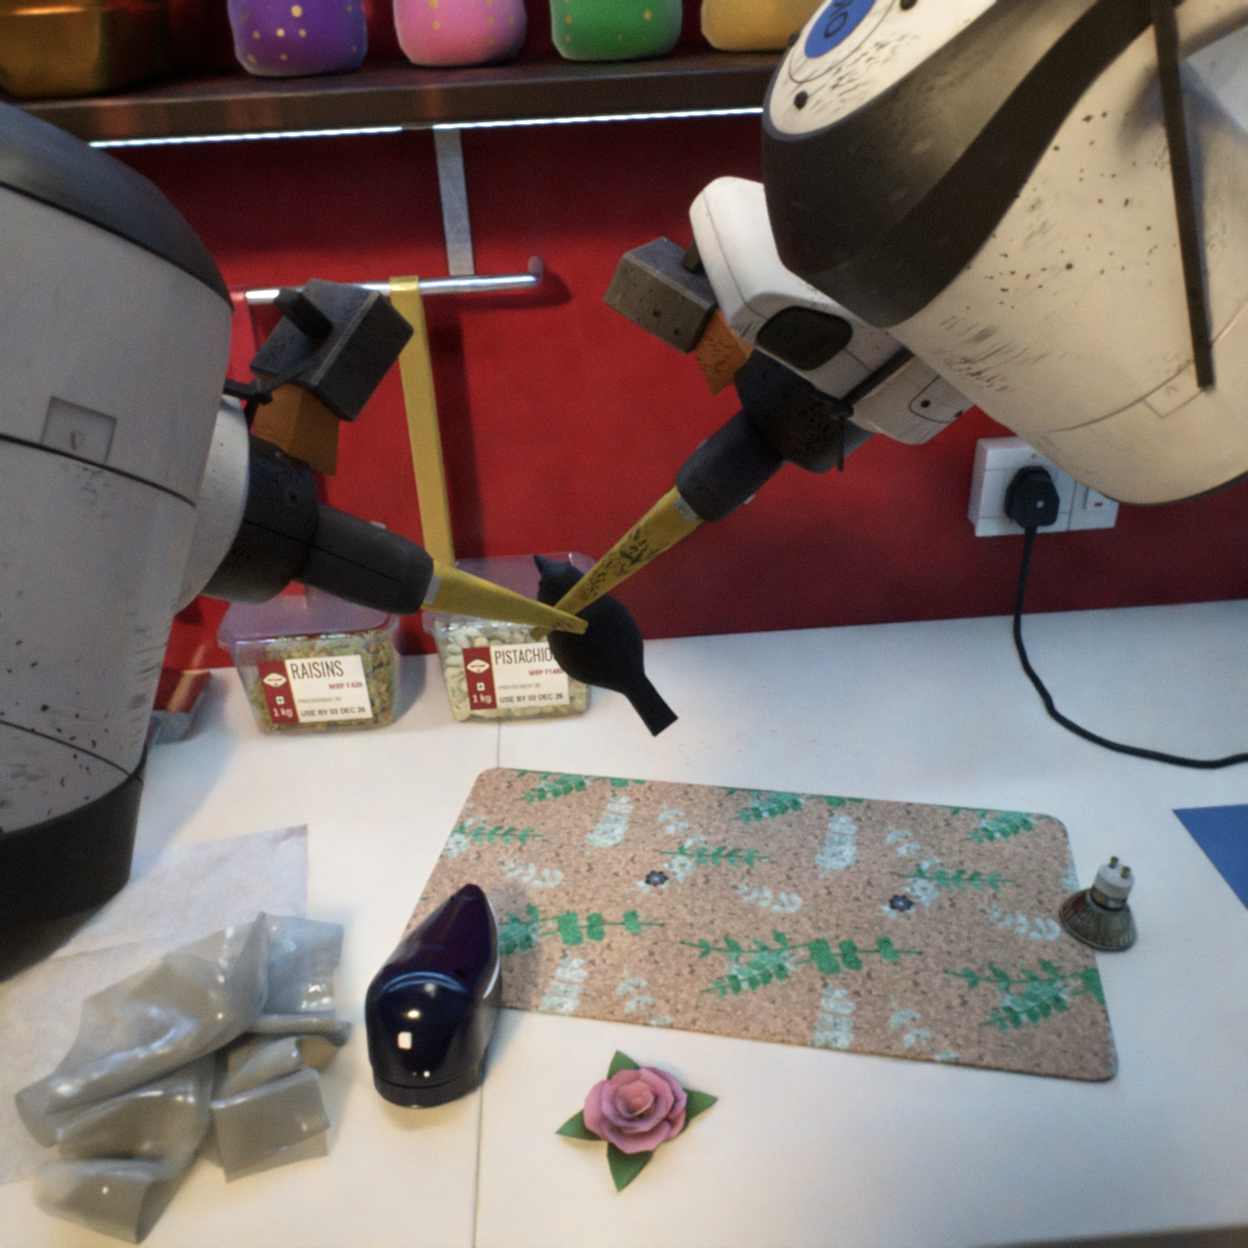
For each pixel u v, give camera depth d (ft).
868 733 3.172
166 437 0.773
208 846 2.864
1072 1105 2.130
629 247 3.042
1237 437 1.007
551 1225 1.968
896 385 1.335
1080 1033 2.257
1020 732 3.147
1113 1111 2.115
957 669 3.435
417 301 2.863
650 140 2.913
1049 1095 2.150
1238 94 1.052
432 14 2.305
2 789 0.700
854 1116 2.128
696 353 1.511
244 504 1.199
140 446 0.752
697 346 1.506
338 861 2.801
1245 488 3.517
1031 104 0.798
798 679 3.423
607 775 3.055
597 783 3.011
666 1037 2.302
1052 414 1.020
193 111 2.077
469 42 2.326
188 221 2.941
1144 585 3.669
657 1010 2.350
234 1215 2.008
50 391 0.698
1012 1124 2.100
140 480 0.773
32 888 0.719
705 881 2.673
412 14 2.328
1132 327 0.926
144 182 0.796
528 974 2.448
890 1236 1.926
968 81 0.802
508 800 2.964
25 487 0.695
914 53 0.827
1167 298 0.914
